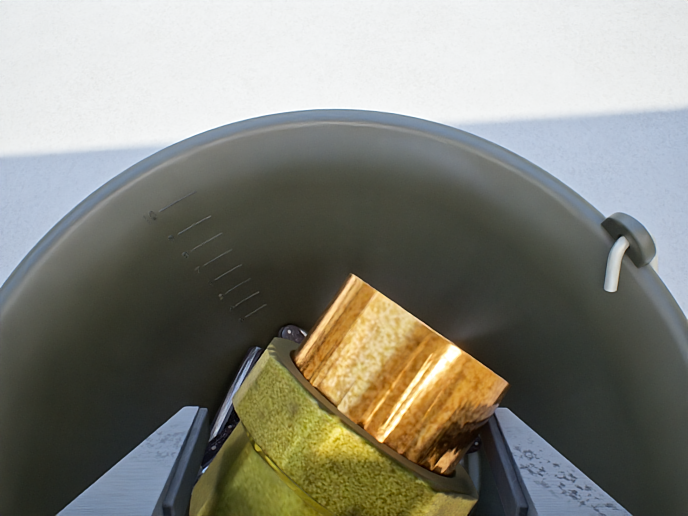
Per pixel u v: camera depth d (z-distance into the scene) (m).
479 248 0.286
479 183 0.255
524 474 0.105
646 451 0.222
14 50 0.591
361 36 0.577
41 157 0.540
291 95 0.553
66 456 0.262
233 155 0.262
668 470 0.212
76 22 0.602
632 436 0.230
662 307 0.219
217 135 0.258
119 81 0.569
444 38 0.571
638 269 0.225
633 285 0.226
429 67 0.558
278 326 0.428
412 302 0.387
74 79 0.573
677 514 0.205
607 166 0.508
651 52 0.553
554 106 0.535
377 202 0.291
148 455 0.110
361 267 0.363
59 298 0.247
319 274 0.373
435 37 0.572
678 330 0.216
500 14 0.579
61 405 0.259
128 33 0.593
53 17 0.606
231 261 0.323
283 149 0.265
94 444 0.284
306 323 0.445
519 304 0.292
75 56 0.584
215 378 0.407
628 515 0.095
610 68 0.548
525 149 0.519
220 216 0.285
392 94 0.548
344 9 0.591
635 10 0.574
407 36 0.574
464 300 0.339
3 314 0.232
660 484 0.214
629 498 0.229
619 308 0.231
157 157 0.255
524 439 0.115
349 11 0.590
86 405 0.276
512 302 0.297
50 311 0.245
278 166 0.270
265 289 0.370
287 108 0.548
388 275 0.365
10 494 0.227
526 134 0.524
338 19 0.587
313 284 0.386
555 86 0.543
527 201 0.247
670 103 0.530
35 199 0.523
